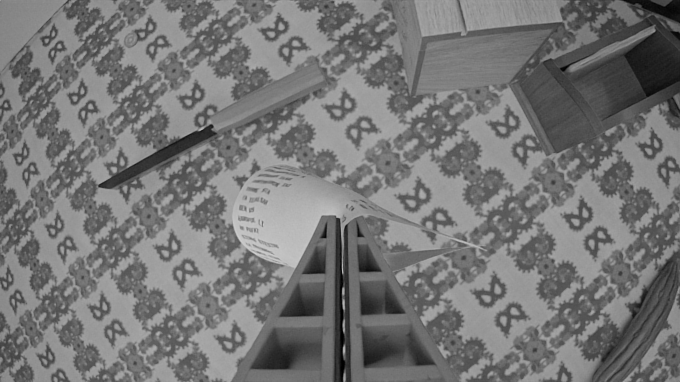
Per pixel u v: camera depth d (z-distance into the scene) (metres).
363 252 0.097
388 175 0.454
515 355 0.420
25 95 0.528
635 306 0.408
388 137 0.458
